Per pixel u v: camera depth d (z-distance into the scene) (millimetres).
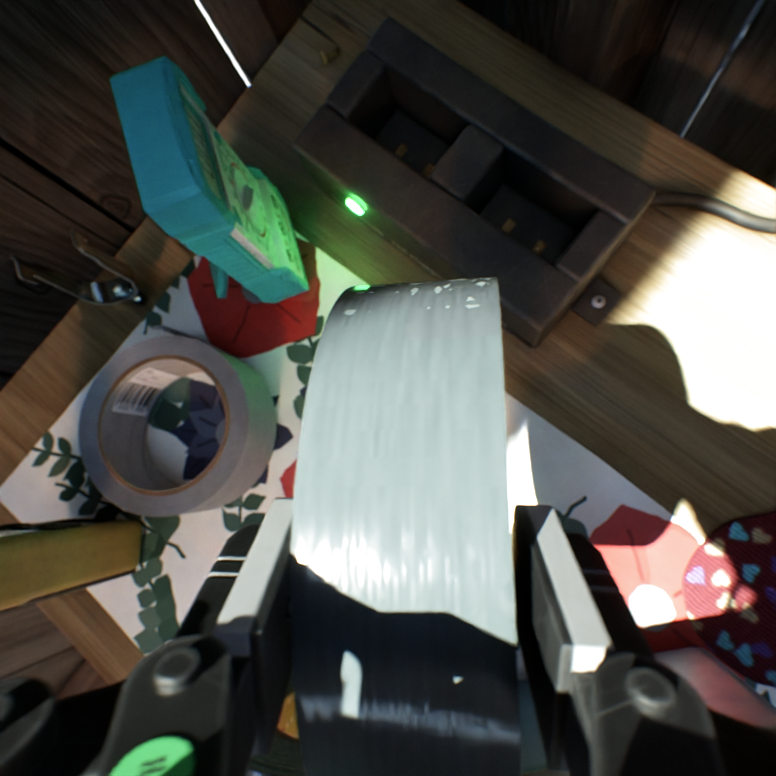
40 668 1097
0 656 944
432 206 320
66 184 544
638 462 336
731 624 314
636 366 343
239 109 415
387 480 93
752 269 340
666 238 350
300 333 383
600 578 94
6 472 409
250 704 79
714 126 463
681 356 340
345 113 338
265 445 360
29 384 415
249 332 390
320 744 95
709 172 351
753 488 324
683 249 348
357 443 96
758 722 227
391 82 352
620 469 337
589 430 343
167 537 380
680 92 458
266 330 388
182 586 373
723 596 316
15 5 389
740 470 326
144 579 379
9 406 415
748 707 239
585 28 341
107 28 440
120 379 351
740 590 315
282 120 408
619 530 332
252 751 85
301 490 95
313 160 338
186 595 371
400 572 90
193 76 520
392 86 355
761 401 329
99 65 451
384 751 94
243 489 364
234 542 102
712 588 317
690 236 348
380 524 91
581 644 76
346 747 95
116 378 352
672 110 478
